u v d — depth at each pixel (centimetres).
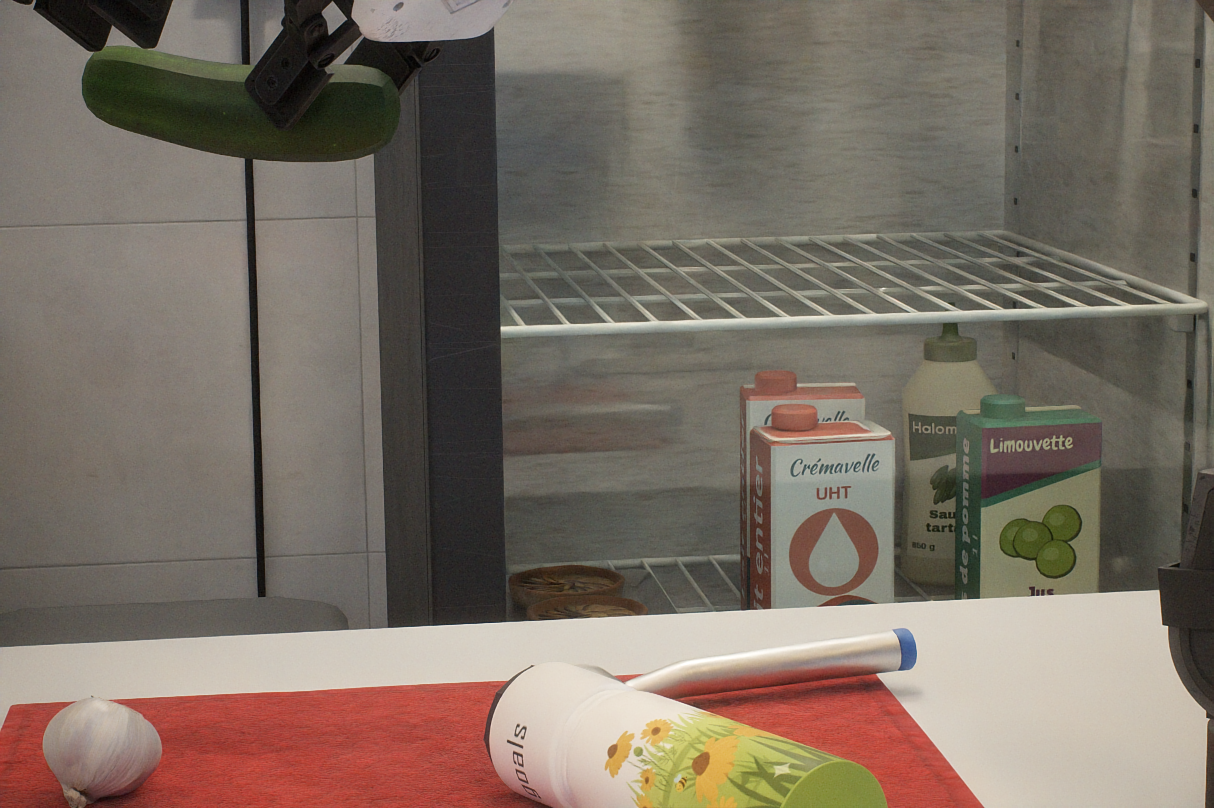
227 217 220.2
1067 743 122.5
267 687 133.8
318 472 225.1
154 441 222.6
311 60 113.6
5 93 215.8
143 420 222.2
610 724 106.6
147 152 218.3
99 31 113.8
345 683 134.3
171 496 223.6
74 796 113.5
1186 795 114.7
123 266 219.6
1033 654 137.9
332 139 117.6
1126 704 128.6
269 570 226.0
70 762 112.9
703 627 144.4
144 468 222.9
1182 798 114.4
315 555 226.3
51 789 116.5
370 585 227.4
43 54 215.7
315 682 134.6
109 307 220.1
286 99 115.8
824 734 123.0
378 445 225.4
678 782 101.9
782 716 126.0
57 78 216.2
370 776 117.7
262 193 220.2
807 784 97.9
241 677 135.7
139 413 222.0
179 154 218.7
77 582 223.8
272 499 224.9
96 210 218.5
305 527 225.7
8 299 218.8
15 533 222.3
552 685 111.0
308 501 225.4
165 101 117.7
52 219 218.1
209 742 123.2
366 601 227.6
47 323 219.6
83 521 222.9
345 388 224.1
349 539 226.5
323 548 226.3
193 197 219.5
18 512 222.0
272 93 115.4
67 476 222.1
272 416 223.6
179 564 224.8
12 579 223.0
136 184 218.6
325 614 210.7
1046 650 138.7
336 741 123.0
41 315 219.4
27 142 216.8
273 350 222.7
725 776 100.2
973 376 209.5
